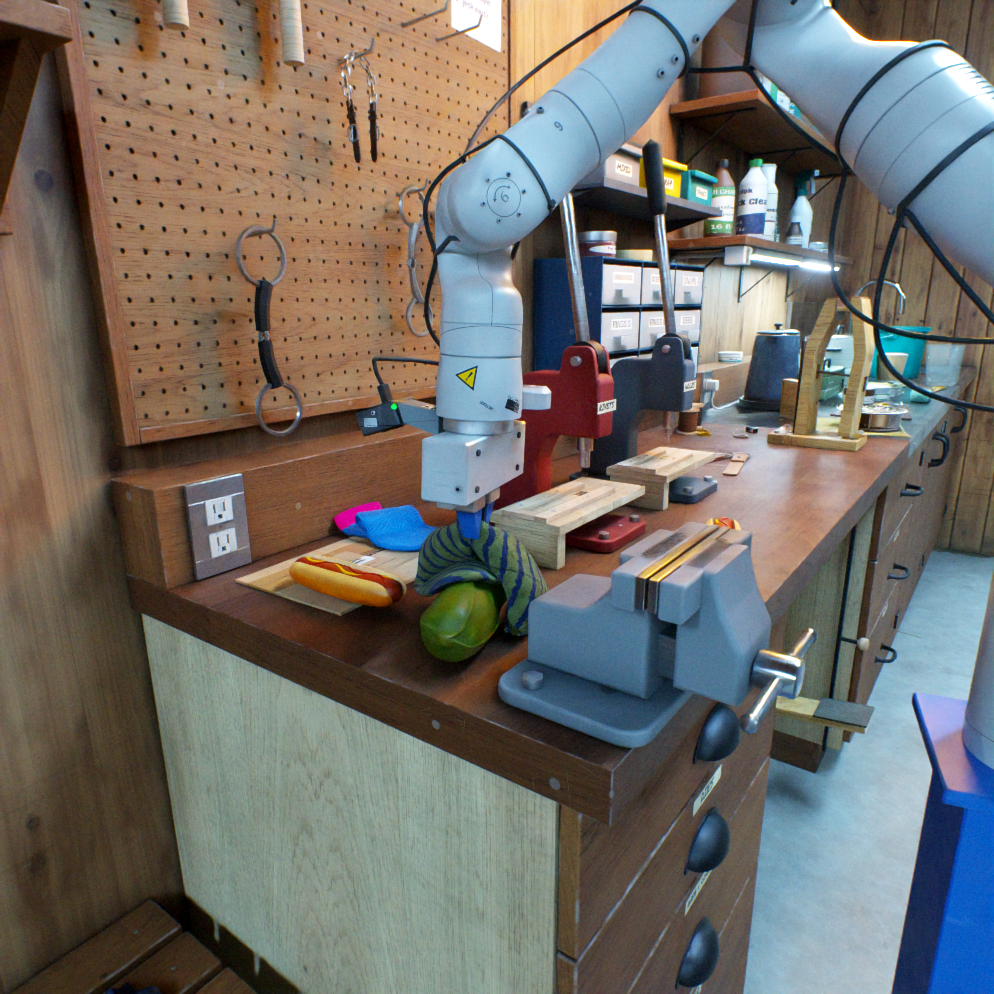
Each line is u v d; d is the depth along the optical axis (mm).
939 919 539
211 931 953
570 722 520
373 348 1080
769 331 2050
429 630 595
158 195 787
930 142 484
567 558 876
